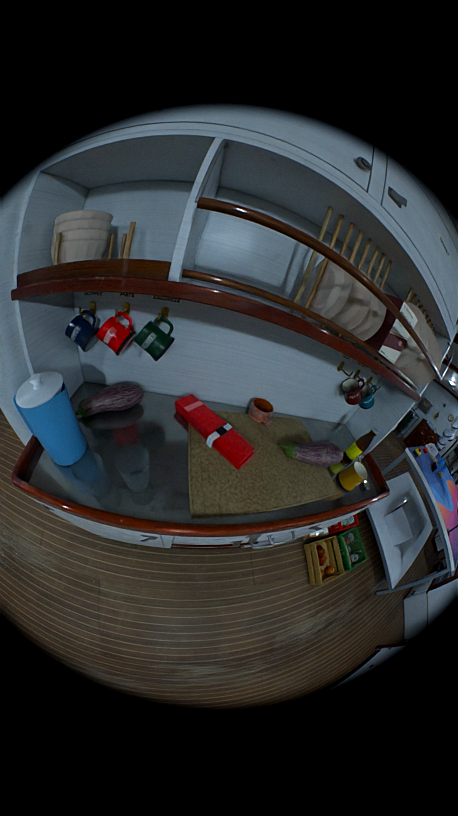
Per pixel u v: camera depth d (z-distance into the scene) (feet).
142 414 1.826
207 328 1.662
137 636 1.125
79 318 1.256
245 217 0.446
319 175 0.271
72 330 1.230
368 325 1.007
